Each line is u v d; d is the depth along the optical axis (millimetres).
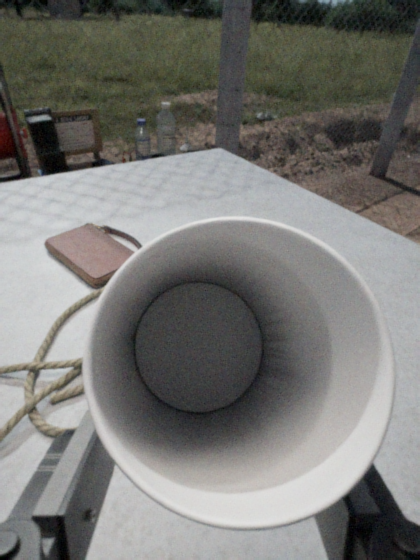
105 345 114
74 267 568
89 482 86
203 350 178
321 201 867
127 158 1717
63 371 425
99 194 828
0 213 728
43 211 745
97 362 99
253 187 913
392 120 3206
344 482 61
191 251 118
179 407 173
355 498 75
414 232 2601
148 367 175
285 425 108
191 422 154
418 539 63
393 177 3524
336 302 79
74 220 722
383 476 347
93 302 526
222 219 78
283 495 69
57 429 356
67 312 494
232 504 71
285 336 140
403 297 578
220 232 84
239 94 2121
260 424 125
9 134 1168
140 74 7508
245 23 1908
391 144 3302
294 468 76
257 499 71
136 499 318
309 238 72
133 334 172
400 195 3157
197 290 183
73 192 829
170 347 177
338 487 61
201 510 68
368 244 711
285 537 301
